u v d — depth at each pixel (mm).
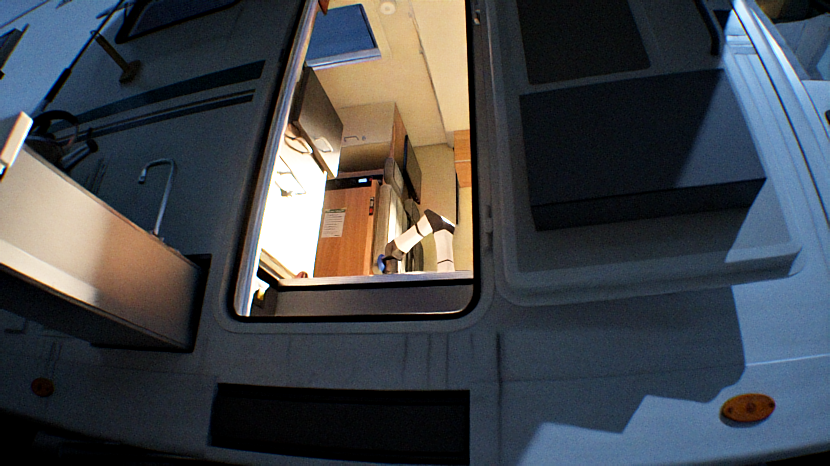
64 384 1061
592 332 879
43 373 1092
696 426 754
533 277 848
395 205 2743
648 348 842
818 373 731
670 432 761
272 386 970
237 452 903
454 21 2553
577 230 857
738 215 762
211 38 1573
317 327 994
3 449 1275
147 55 1642
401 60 3088
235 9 1626
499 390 861
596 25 1049
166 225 1219
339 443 873
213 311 1064
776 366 760
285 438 896
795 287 818
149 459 1223
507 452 810
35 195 650
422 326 950
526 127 865
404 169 3204
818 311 786
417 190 3552
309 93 1720
